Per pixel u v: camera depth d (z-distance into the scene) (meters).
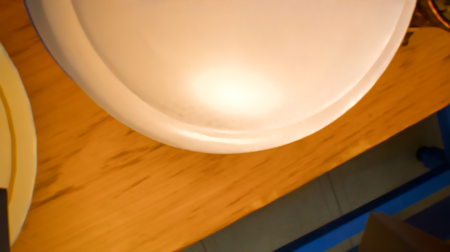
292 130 0.137
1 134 0.220
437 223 0.324
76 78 0.123
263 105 0.129
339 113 0.141
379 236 0.071
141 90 0.122
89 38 0.118
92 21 0.115
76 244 0.253
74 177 0.248
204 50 0.121
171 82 0.121
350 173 1.363
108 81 0.121
